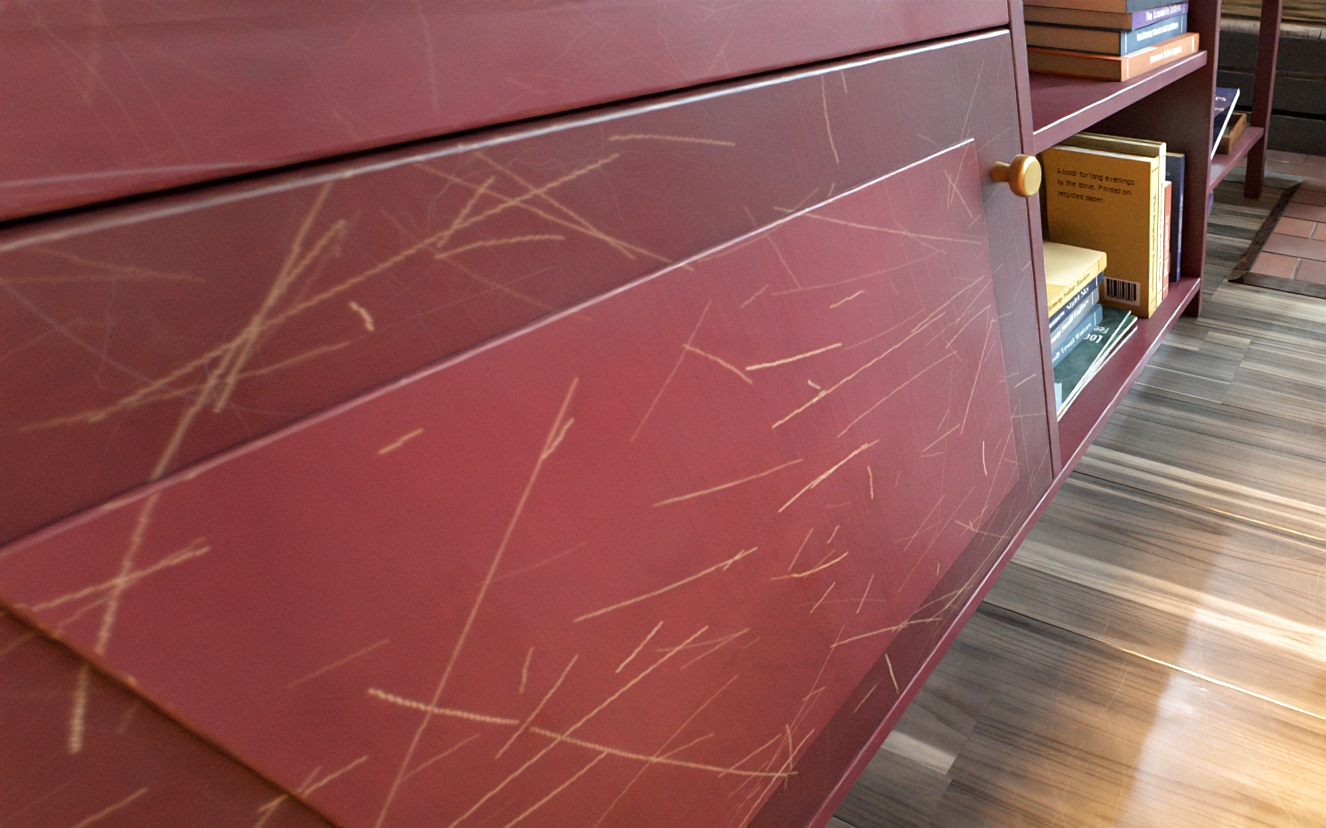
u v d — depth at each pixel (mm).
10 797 141
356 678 188
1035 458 599
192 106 145
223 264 153
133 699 154
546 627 233
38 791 144
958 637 589
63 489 140
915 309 390
